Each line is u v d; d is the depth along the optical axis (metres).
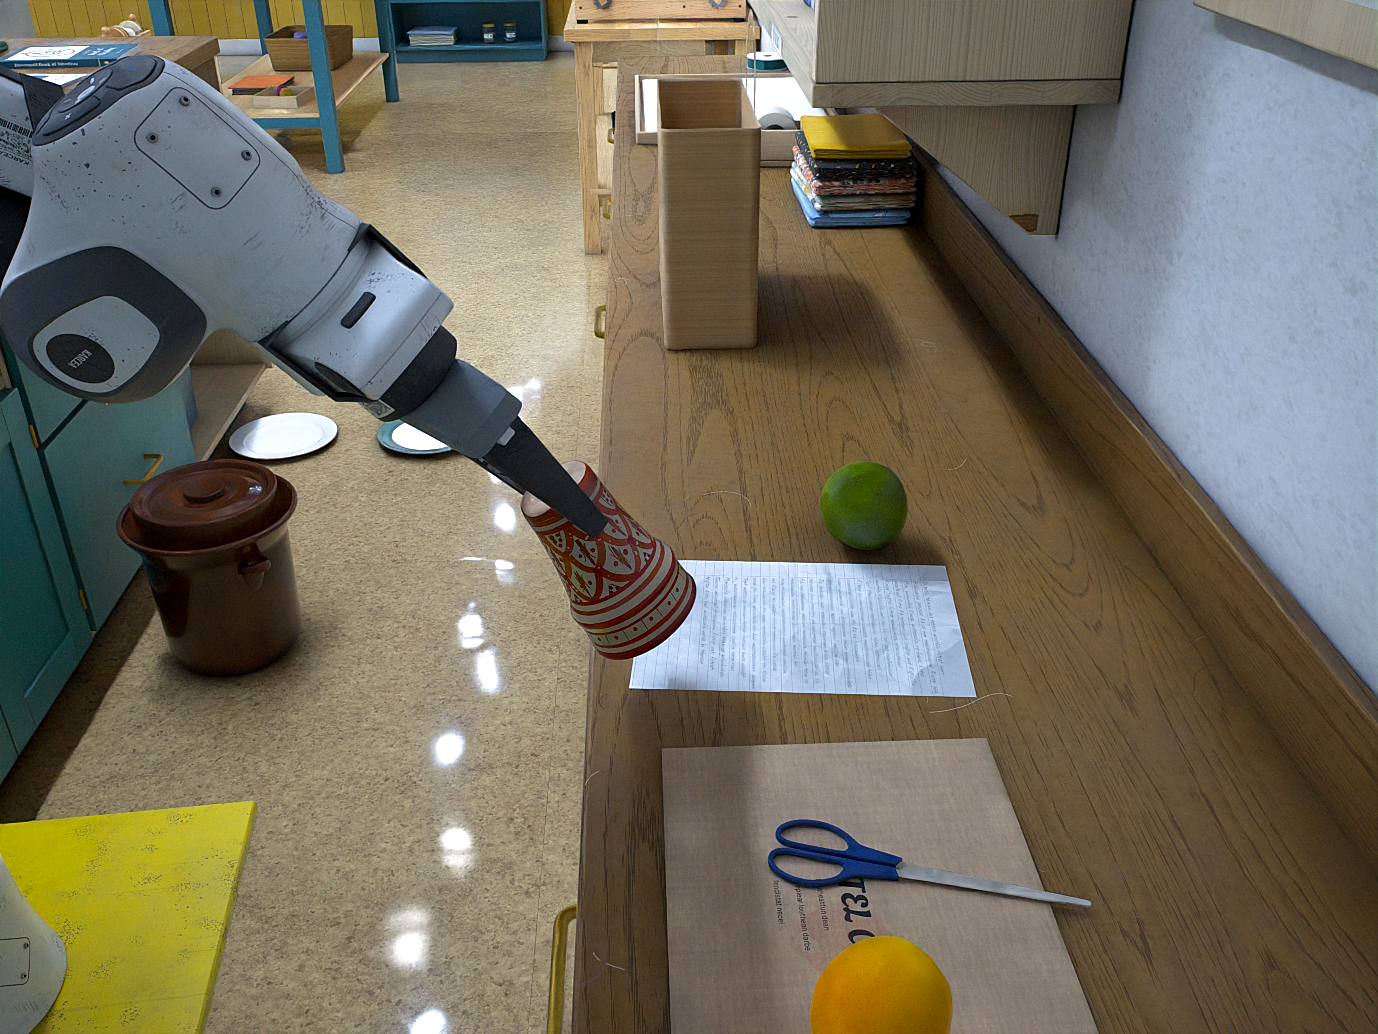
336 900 1.867
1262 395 0.844
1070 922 0.675
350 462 3.110
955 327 1.439
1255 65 0.841
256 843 1.970
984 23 1.042
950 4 1.033
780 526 1.045
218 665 2.310
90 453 2.255
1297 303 0.795
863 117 1.878
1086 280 1.173
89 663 2.386
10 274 0.614
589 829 0.738
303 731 2.208
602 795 0.763
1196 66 0.930
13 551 1.985
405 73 7.606
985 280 1.460
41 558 2.075
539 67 7.758
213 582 2.217
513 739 2.187
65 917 0.888
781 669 0.872
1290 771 0.779
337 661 2.388
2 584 1.948
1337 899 0.688
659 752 0.797
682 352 1.378
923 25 1.040
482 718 2.237
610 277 1.597
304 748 2.168
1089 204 1.160
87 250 0.592
